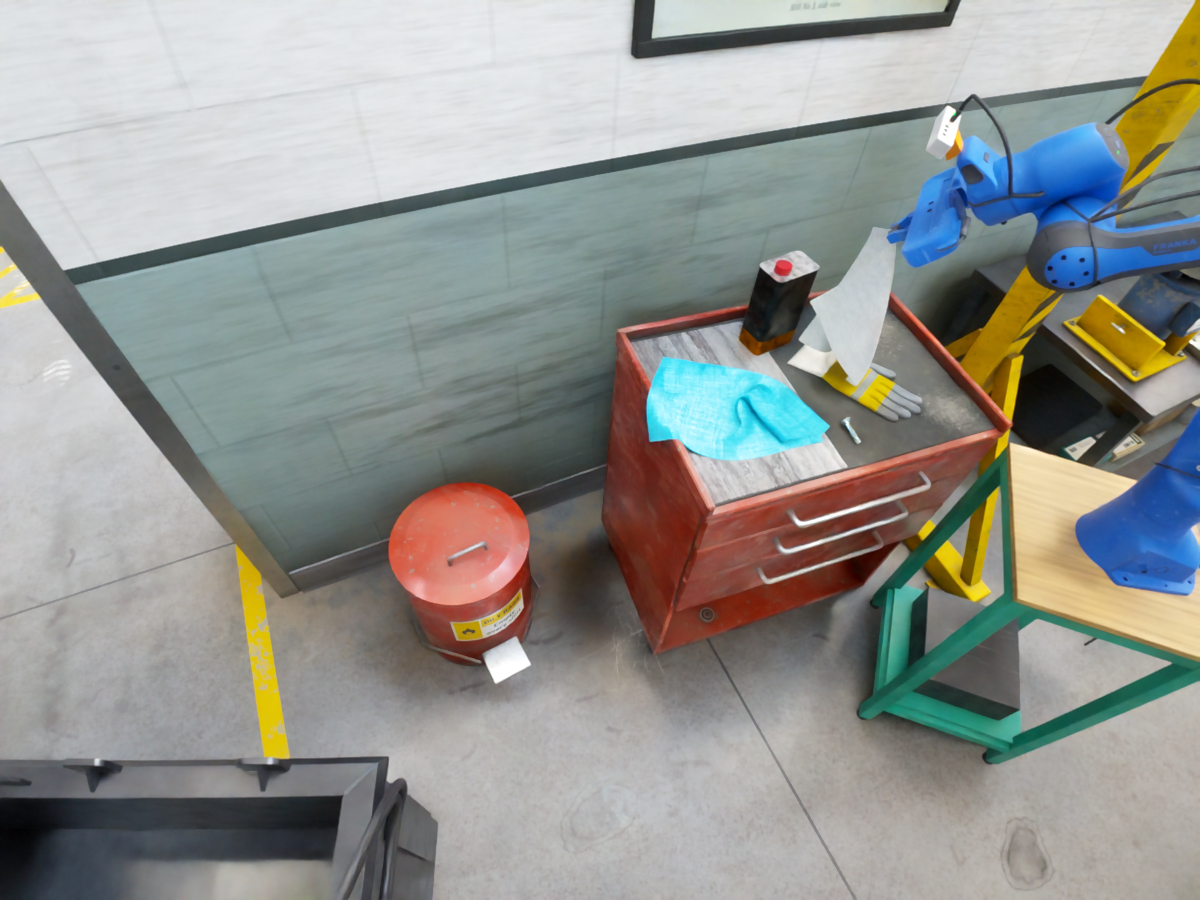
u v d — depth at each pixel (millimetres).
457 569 1437
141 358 1105
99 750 1548
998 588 1973
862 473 1153
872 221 1705
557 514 2062
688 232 1451
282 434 1380
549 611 1856
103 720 1593
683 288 1586
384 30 895
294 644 1752
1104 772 1638
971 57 1407
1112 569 1118
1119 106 1788
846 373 1288
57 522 1940
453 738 1626
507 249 1276
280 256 1082
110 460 2097
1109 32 1533
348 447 1498
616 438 1530
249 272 1078
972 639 1235
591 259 1389
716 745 1649
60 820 1321
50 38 736
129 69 797
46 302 960
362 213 1089
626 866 1469
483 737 1632
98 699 1625
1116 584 1115
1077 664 1826
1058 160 800
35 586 1805
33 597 1784
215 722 1612
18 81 752
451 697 1690
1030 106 1622
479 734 1636
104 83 795
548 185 1206
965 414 1252
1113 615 1078
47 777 941
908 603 1765
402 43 918
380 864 1010
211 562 1890
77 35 746
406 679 1712
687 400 1230
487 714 1668
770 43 1148
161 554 1896
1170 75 1032
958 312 2120
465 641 1594
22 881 1357
